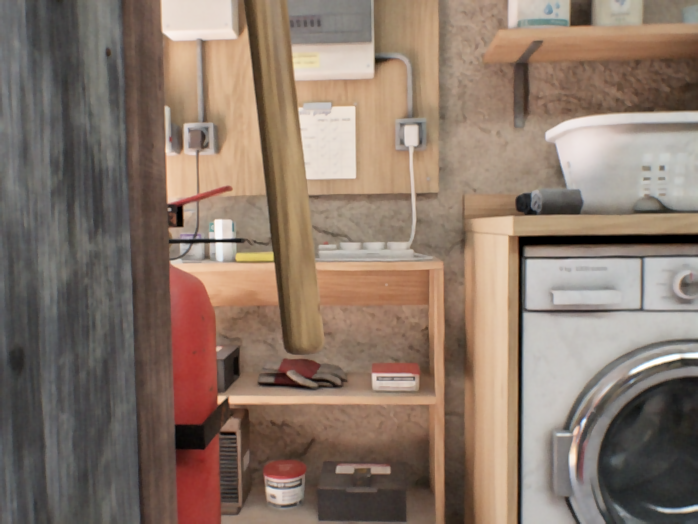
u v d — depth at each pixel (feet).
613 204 4.218
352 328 5.913
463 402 5.898
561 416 3.831
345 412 5.973
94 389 1.679
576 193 3.968
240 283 5.879
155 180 2.091
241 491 5.407
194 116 5.782
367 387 5.387
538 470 3.860
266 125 1.204
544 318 3.798
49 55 1.465
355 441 5.983
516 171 5.727
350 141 5.705
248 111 5.751
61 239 1.513
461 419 5.919
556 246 3.764
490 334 4.370
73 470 1.561
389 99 5.674
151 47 2.065
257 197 5.895
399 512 5.255
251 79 5.731
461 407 5.900
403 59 5.576
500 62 5.620
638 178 4.131
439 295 5.020
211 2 5.430
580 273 3.756
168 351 2.203
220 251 5.282
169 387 2.210
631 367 3.671
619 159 4.115
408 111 5.603
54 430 1.473
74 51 1.585
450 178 5.786
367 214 5.843
